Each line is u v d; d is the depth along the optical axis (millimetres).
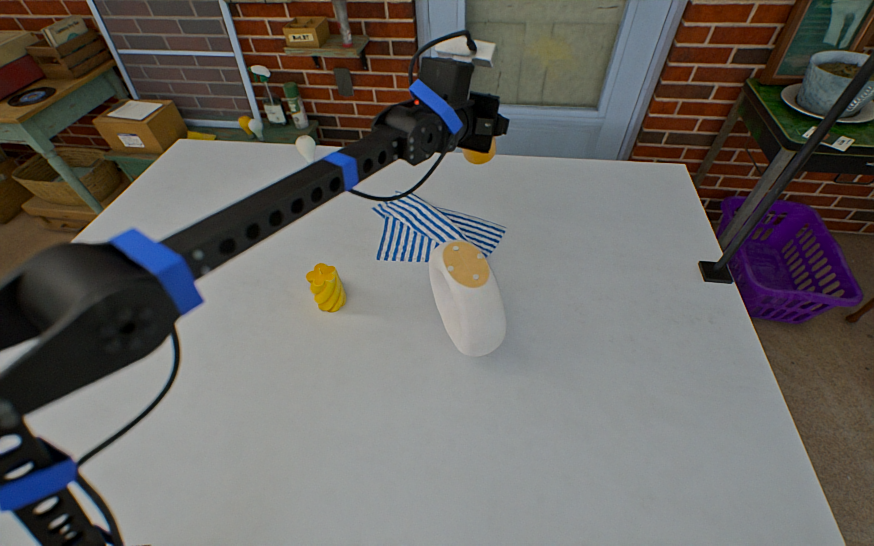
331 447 722
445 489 670
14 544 644
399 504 658
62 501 354
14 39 1693
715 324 855
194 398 795
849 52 1330
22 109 1623
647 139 1805
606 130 1837
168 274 300
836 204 1886
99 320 267
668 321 865
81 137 2389
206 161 1352
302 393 792
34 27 1905
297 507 662
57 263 281
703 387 766
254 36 1761
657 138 1794
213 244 342
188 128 2015
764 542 604
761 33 1438
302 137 1215
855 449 1345
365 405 771
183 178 1292
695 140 1771
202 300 334
